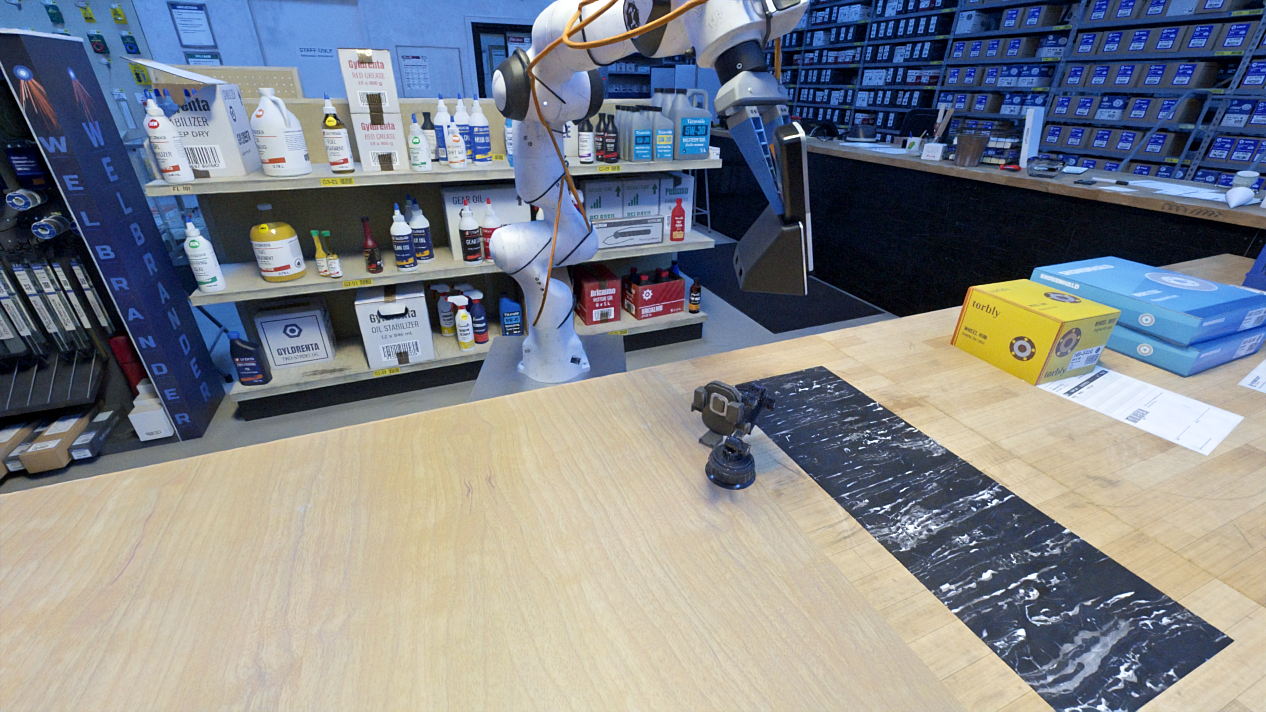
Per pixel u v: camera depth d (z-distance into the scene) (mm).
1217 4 3480
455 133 2090
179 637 547
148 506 713
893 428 901
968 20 4992
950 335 1245
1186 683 520
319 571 622
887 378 1060
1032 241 2521
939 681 516
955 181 2830
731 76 570
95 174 1712
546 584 610
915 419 928
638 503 730
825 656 537
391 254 2410
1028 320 1028
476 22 4809
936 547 669
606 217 2613
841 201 3612
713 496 744
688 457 821
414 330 2304
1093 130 4257
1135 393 1016
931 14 5333
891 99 5913
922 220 3054
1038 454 843
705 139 2454
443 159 2206
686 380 1040
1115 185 2304
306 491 743
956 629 569
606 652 538
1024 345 1042
